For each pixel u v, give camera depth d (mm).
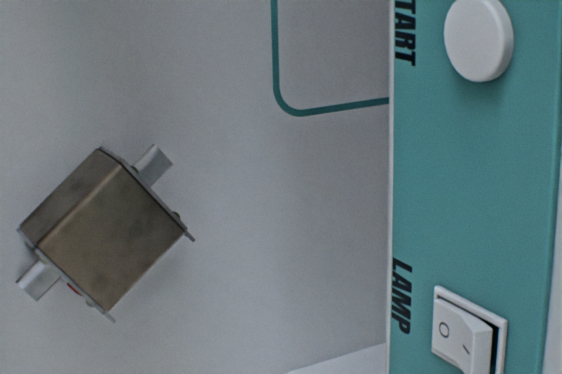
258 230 434
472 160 244
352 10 430
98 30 371
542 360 235
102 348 408
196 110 403
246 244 432
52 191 379
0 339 382
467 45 232
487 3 223
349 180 453
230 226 426
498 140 234
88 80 375
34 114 367
